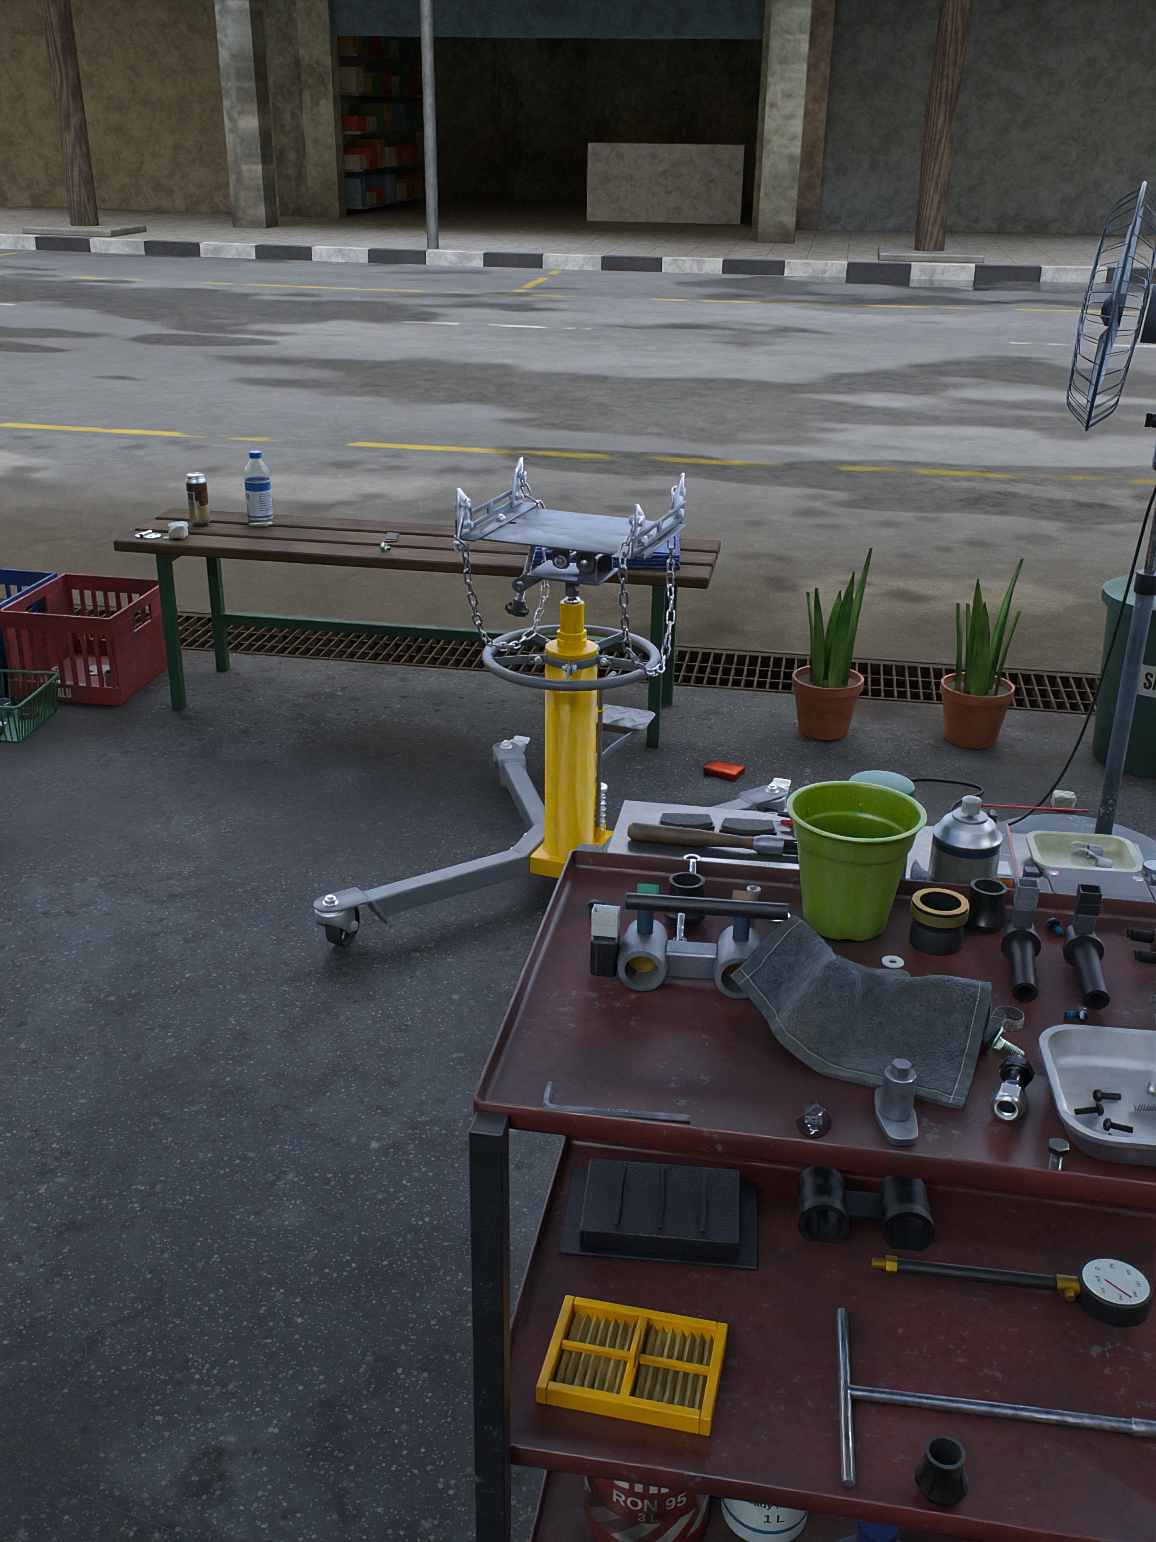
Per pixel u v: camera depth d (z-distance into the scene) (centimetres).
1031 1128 105.5
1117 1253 140.3
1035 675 426.0
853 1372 126.6
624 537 269.9
